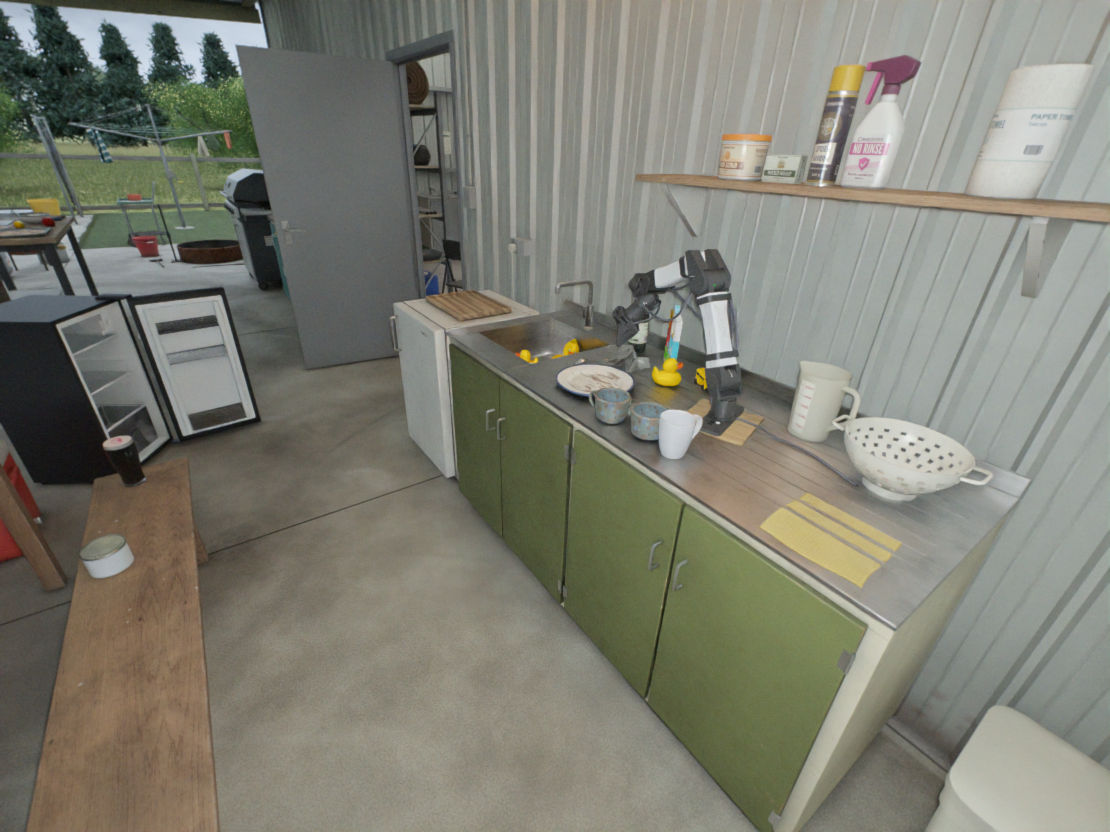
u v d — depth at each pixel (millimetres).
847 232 1347
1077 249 1016
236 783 1369
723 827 1313
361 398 3448
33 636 1749
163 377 2670
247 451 2820
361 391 3545
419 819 1307
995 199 945
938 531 1008
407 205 3744
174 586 1394
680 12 1587
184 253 6901
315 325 3735
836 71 1130
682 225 1776
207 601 1900
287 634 1784
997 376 1168
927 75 1138
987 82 1061
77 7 5059
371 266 3755
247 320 4855
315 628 1809
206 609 1868
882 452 1277
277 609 1877
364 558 2120
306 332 3725
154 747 1027
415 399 2653
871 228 1304
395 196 3635
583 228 2219
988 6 1033
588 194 2138
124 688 1134
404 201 3679
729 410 1343
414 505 2442
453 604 1921
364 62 3219
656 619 1323
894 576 897
